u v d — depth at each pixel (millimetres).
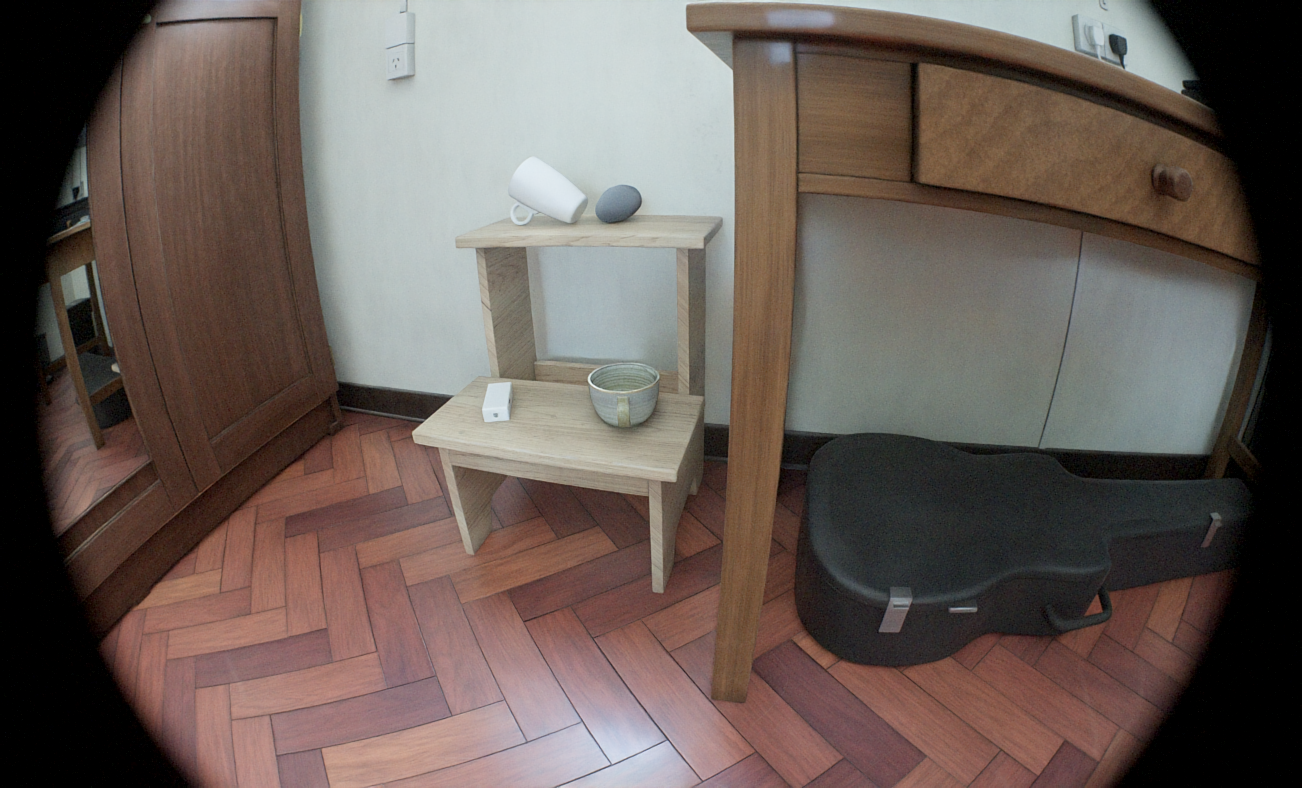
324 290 1277
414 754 532
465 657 697
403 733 560
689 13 323
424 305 1212
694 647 724
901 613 595
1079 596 581
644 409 774
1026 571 602
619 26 871
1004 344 924
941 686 601
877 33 297
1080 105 276
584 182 1012
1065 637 616
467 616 772
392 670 657
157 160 639
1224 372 755
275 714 535
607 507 1031
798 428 1106
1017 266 861
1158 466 888
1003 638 652
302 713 551
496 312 935
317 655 656
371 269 1211
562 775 530
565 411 844
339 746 517
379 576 836
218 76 723
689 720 609
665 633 750
